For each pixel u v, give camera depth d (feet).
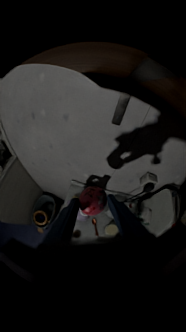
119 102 0.497
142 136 0.697
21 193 1.981
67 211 0.322
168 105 0.343
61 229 0.207
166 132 0.554
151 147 0.756
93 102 0.554
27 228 2.598
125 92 0.411
